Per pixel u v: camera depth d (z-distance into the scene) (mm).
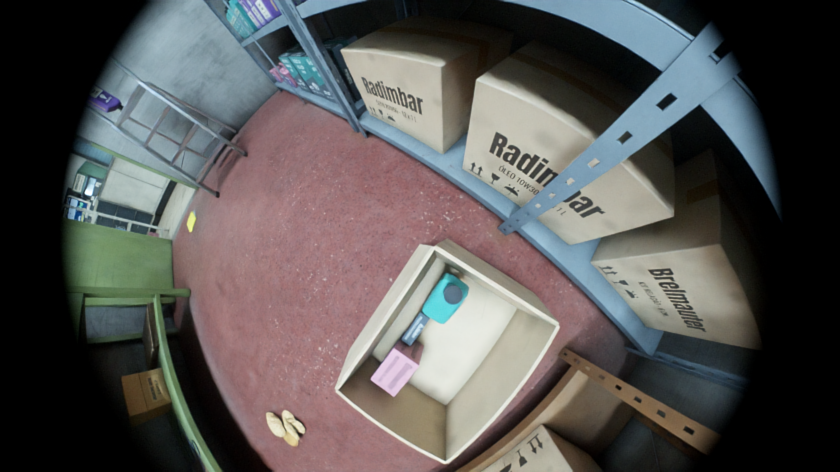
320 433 404
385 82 351
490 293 468
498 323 444
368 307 508
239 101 864
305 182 669
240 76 736
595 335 380
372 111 539
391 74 312
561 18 180
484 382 339
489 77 203
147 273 546
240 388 477
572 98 178
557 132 190
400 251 537
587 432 229
